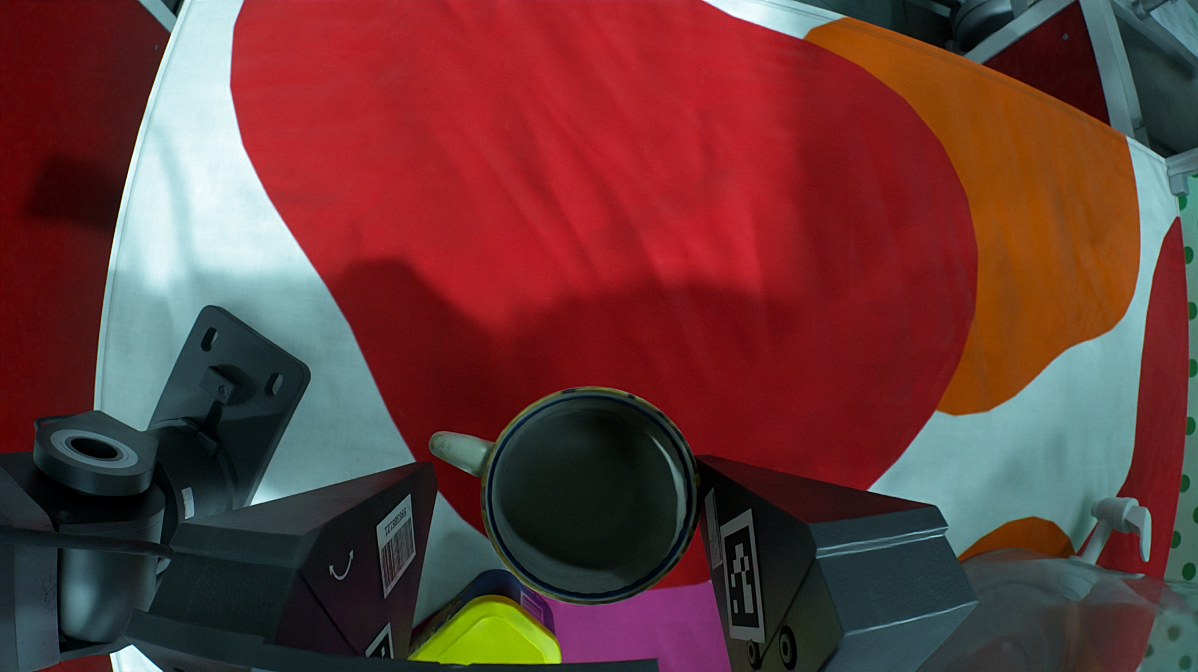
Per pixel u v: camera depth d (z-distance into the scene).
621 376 0.298
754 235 0.315
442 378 0.286
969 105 0.349
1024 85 0.361
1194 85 0.614
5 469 0.120
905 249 0.328
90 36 0.665
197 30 0.282
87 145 0.738
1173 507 0.357
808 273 0.317
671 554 0.154
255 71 0.285
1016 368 0.334
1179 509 0.354
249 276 0.276
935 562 0.077
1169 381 0.364
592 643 0.283
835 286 0.319
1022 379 0.334
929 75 0.345
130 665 0.240
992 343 0.333
